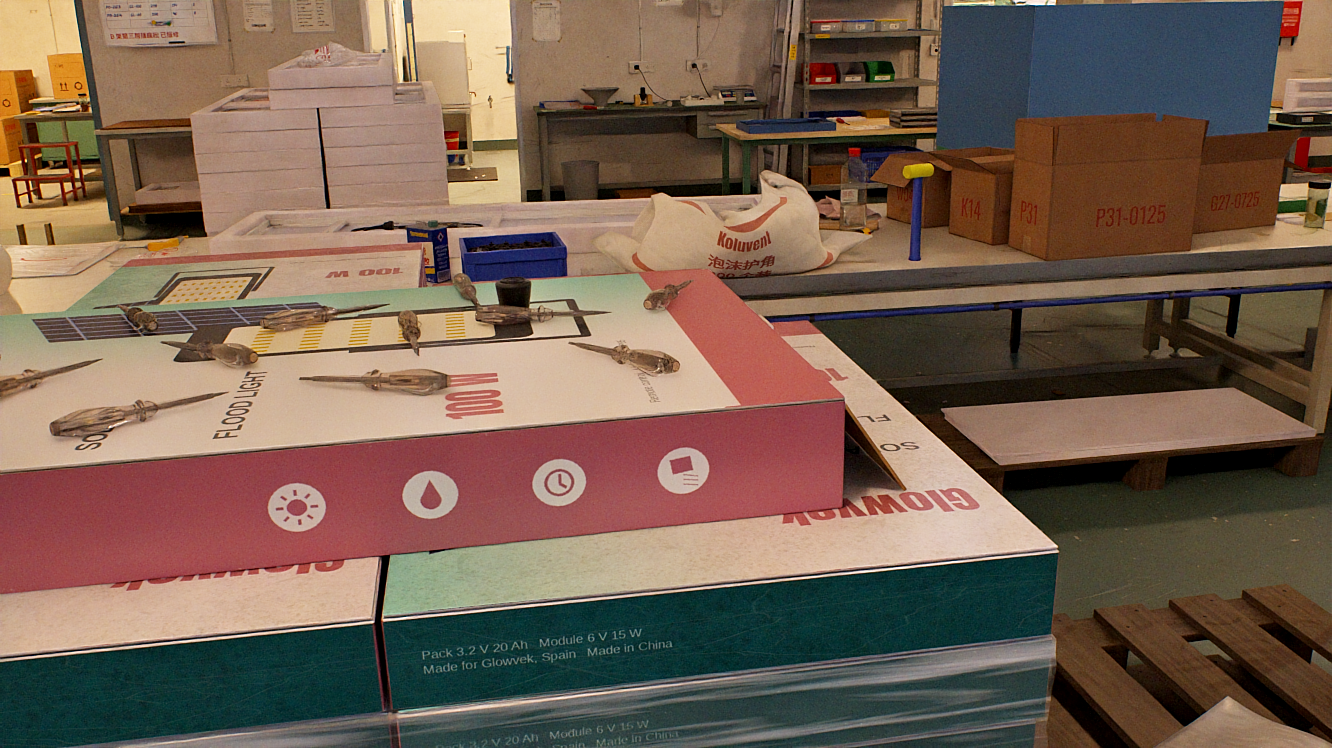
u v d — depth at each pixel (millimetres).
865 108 9434
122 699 799
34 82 12663
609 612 845
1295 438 3683
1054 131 3687
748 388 964
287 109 5283
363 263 1967
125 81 8493
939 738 938
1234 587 3028
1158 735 1796
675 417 916
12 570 850
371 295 1313
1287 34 9751
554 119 8513
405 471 886
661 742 887
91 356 1101
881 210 4483
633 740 879
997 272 3542
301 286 1811
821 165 9522
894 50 9326
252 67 8604
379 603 860
